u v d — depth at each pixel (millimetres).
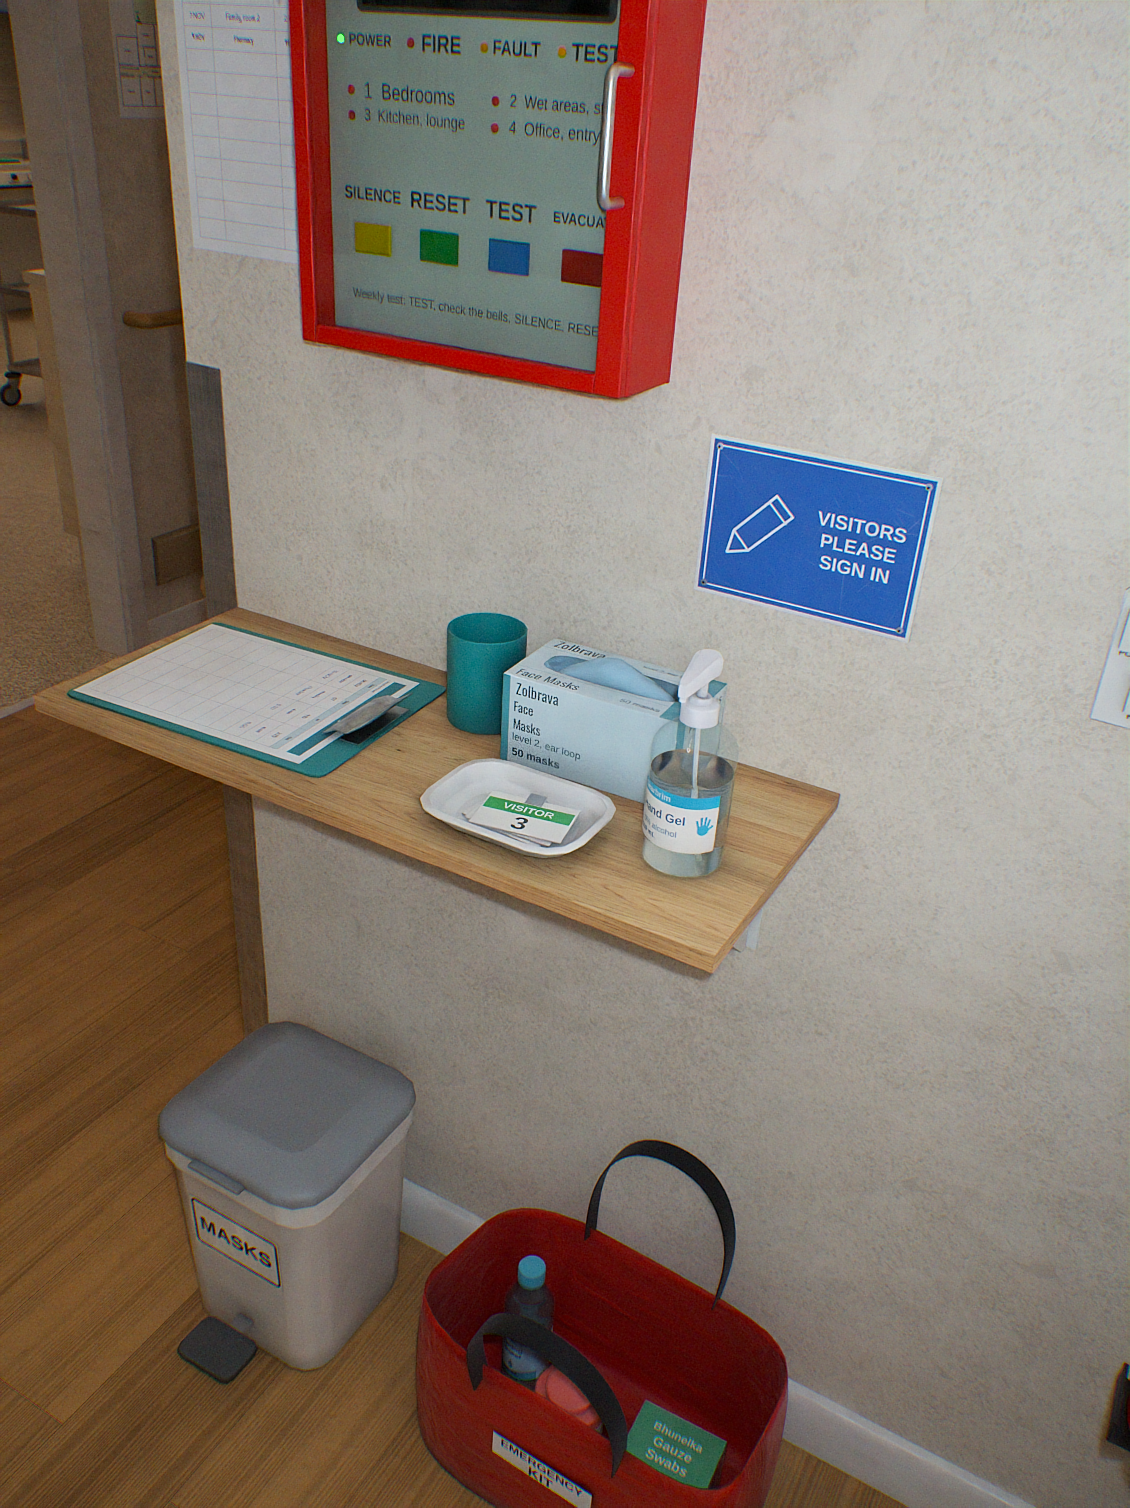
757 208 1004
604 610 1232
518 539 1250
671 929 975
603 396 1140
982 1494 1443
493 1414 1389
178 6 1198
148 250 3119
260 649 1380
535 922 1454
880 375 1008
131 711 1234
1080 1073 1173
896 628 1084
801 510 1085
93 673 1310
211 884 2550
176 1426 1544
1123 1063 1147
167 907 2473
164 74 1239
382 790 1135
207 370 1364
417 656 1380
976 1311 1355
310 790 1127
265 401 1343
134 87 2947
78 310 3020
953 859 1150
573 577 1235
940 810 1137
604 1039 1475
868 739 1144
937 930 1189
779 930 1282
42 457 5077
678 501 1144
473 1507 1479
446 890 1508
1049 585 1008
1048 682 1040
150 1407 1563
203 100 1227
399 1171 1626
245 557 1452
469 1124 1669
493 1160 1674
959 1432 1441
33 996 2220
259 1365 1622
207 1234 1571
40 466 4969
